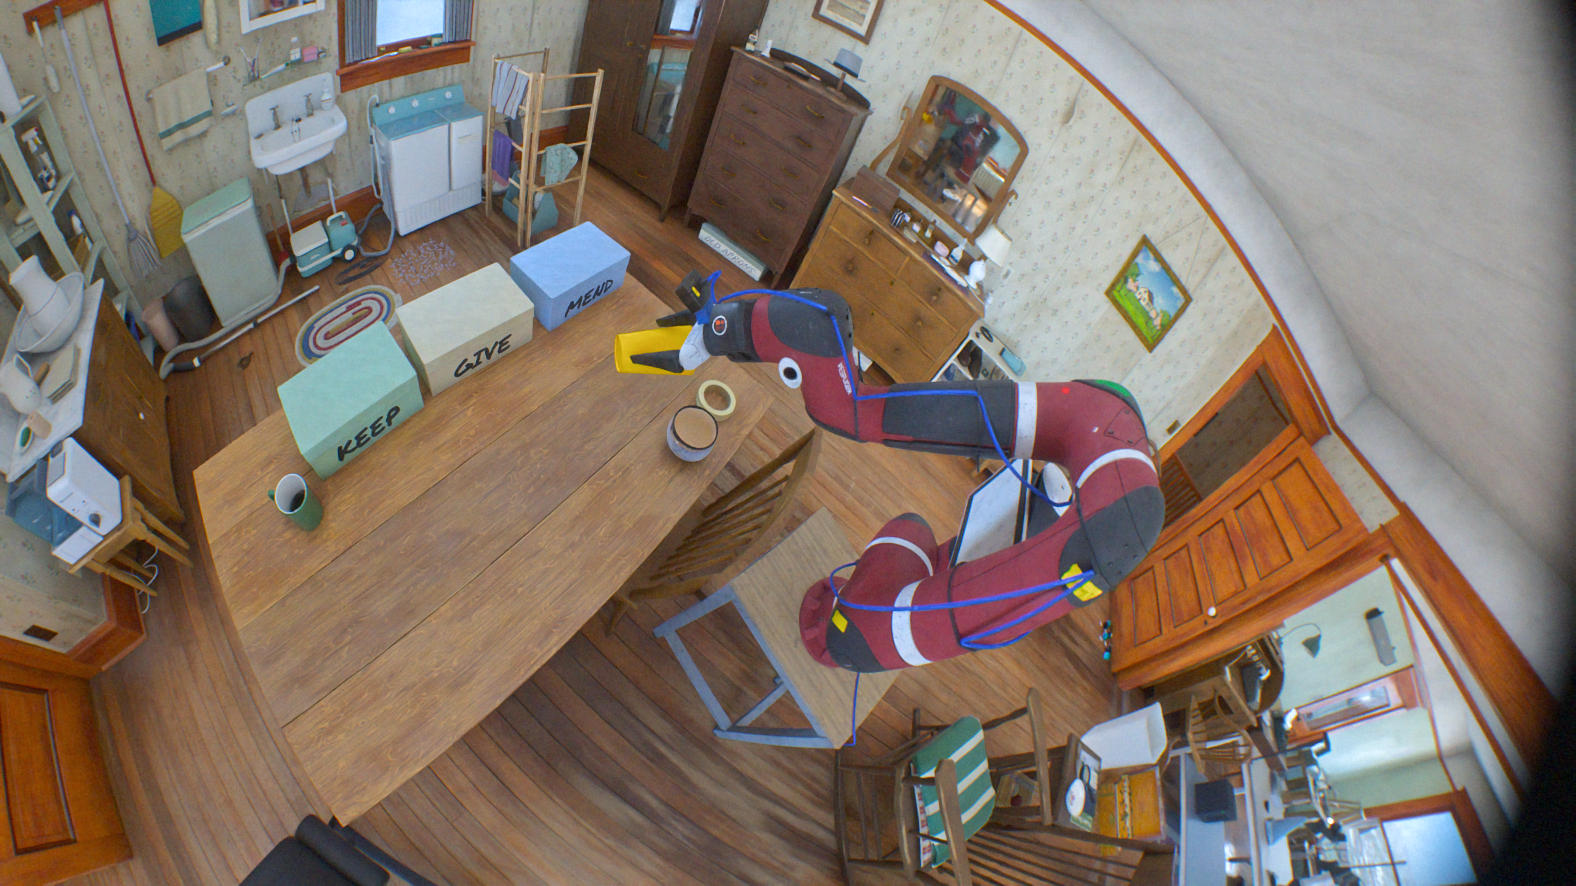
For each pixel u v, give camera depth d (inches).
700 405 42.16
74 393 16.80
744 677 49.77
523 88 75.16
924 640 13.24
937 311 78.49
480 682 22.19
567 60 114.87
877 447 84.50
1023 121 60.94
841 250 89.65
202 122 41.96
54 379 14.60
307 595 21.24
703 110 100.57
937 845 19.72
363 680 19.19
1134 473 7.03
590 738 40.56
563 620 26.84
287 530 23.53
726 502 43.75
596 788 35.87
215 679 25.04
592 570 29.92
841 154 86.93
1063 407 12.00
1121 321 56.00
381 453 30.84
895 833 31.12
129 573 22.99
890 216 86.23
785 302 20.25
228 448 24.90
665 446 38.84
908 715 45.99
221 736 20.46
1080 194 56.38
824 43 86.55
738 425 42.35
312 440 25.11
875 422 19.59
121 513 20.10
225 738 20.65
